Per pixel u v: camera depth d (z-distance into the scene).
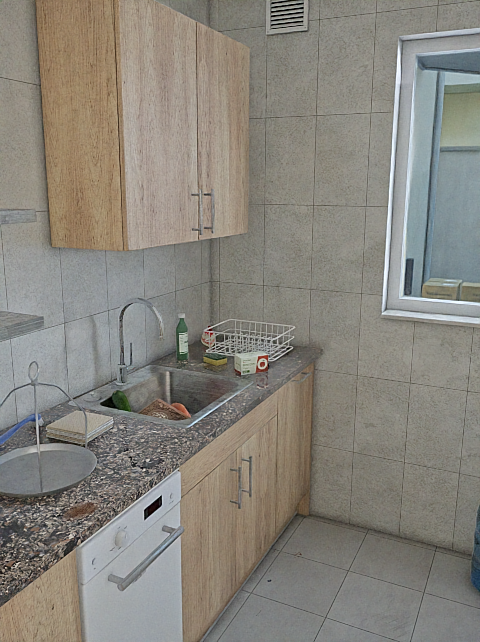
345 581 2.588
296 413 2.761
